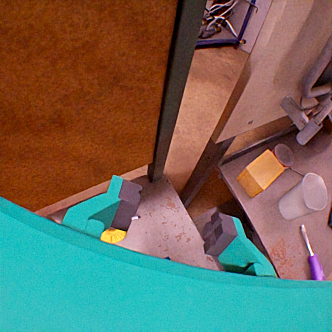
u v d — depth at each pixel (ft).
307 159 1.967
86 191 4.505
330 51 0.638
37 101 0.664
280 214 1.675
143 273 0.176
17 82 0.546
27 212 0.175
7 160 0.810
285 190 1.778
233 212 3.885
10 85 0.537
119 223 0.317
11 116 0.642
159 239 1.702
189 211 4.553
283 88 1.140
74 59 0.604
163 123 1.169
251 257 0.302
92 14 0.487
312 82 0.841
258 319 0.168
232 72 6.728
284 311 0.184
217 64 6.820
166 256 1.648
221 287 0.193
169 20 0.626
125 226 0.320
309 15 0.580
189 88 6.089
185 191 2.824
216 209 3.881
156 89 0.941
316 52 0.891
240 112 1.168
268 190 1.760
